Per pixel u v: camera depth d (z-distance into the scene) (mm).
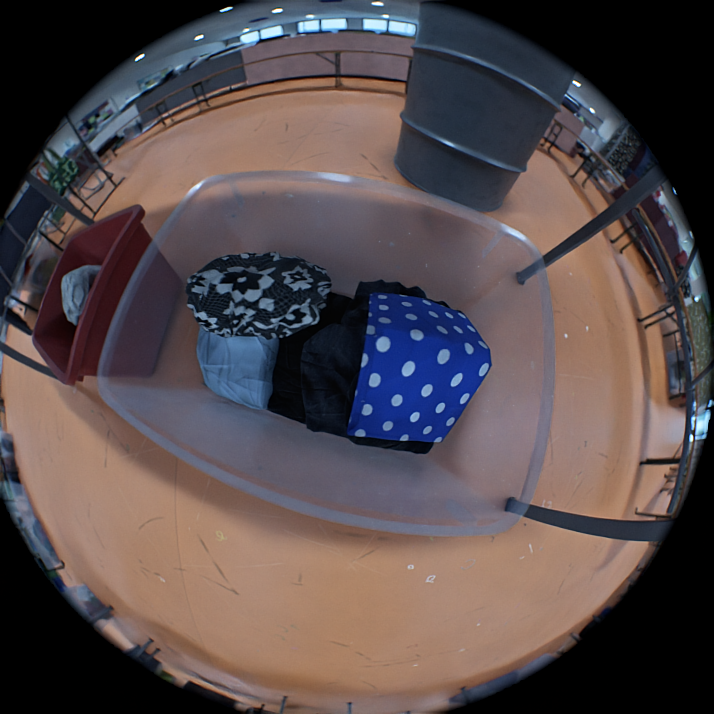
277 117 801
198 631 242
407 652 253
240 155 679
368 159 643
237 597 327
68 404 430
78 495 341
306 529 393
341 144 676
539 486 397
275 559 371
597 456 396
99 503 354
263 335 242
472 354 208
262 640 271
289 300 219
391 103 881
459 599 322
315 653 260
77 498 336
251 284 236
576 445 414
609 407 433
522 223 591
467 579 342
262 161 653
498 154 347
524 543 355
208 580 336
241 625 289
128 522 356
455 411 264
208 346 314
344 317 362
